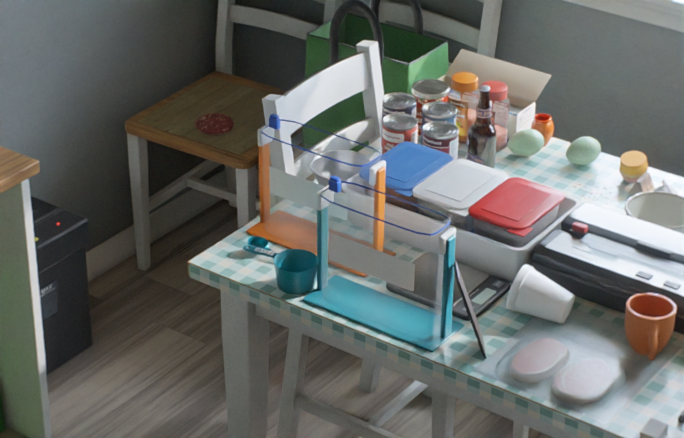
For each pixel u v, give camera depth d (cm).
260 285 333.5
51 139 447.5
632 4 415.3
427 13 446.8
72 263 431.7
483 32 434.5
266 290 332.0
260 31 492.7
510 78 393.0
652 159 431.3
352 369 440.5
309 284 330.4
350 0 416.4
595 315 325.3
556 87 439.8
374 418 389.3
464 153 381.7
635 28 419.2
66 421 420.5
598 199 364.1
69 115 450.5
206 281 339.6
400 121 371.2
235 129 455.6
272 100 362.4
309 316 326.1
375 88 390.6
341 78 383.3
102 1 447.9
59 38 438.6
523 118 384.8
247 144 448.3
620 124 432.8
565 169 375.6
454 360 312.0
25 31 427.6
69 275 432.1
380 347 318.2
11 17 422.1
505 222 333.1
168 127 456.3
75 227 428.0
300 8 480.3
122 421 420.6
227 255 343.1
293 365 391.6
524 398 302.4
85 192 465.2
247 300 334.7
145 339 451.6
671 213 352.2
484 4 432.3
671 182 370.8
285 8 483.6
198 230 500.7
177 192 484.6
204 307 465.2
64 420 420.8
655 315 316.1
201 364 441.9
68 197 460.0
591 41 428.1
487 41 434.4
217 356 445.1
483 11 433.0
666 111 423.3
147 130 455.3
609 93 431.1
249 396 353.8
